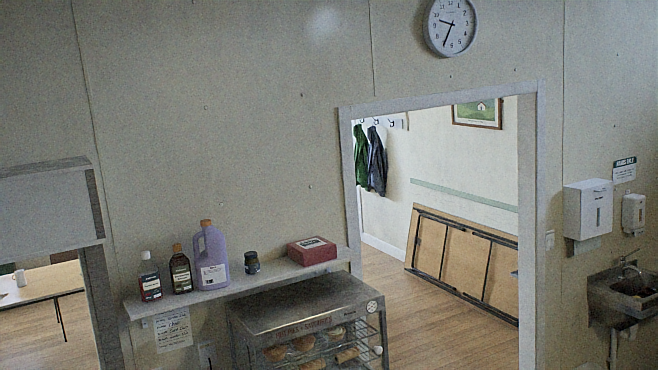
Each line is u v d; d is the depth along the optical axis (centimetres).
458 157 532.0
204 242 232.0
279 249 256.4
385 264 642.1
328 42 250.5
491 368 427.1
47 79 203.8
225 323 250.5
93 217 195.2
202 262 223.8
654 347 401.0
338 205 266.4
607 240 358.6
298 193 256.1
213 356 249.2
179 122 227.2
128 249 226.4
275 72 241.8
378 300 233.2
